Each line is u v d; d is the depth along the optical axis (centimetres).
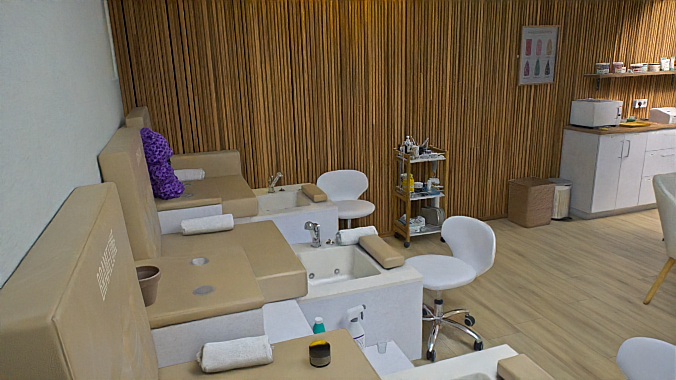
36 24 106.7
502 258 393.8
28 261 75.3
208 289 154.0
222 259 174.4
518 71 449.7
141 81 349.5
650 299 313.4
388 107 418.5
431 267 274.1
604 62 482.6
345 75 399.8
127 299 106.8
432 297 334.4
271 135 390.5
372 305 224.6
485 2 423.3
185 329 140.7
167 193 249.5
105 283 86.9
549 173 494.5
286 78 383.0
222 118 377.1
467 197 468.8
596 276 357.1
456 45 425.1
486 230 268.1
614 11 471.3
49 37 117.5
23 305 60.7
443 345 278.9
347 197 415.3
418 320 235.6
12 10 90.5
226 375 134.6
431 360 265.6
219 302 143.6
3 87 80.3
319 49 386.9
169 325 139.1
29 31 100.4
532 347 274.2
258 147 389.7
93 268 80.2
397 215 448.2
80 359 62.8
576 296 329.1
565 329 290.7
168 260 175.1
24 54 94.7
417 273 233.1
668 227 289.5
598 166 453.4
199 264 170.2
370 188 431.8
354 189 415.9
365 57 399.9
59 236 85.4
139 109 319.5
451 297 333.5
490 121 455.9
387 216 448.1
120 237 113.0
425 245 426.0
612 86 493.7
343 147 414.6
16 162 82.2
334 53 390.8
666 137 473.0
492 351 170.3
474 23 425.0
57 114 116.0
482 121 452.8
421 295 232.4
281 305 198.7
